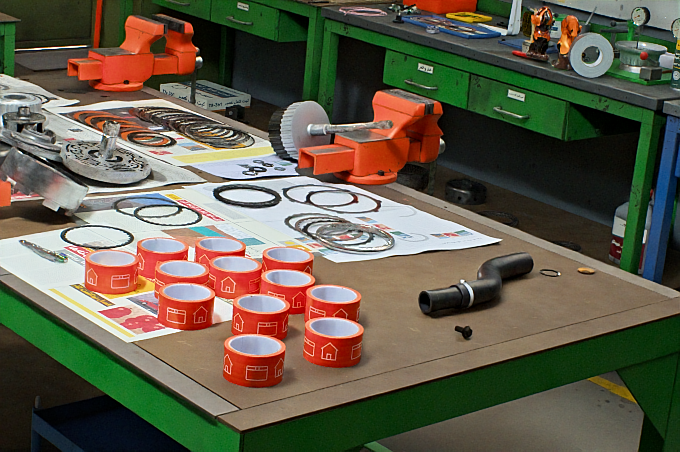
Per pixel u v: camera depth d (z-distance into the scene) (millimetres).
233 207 3146
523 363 2493
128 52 4123
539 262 2973
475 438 4168
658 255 4603
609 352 2646
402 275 2822
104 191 3171
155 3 6516
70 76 4229
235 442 2125
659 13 5207
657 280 4638
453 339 2525
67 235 2872
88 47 8995
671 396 2836
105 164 3208
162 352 2359
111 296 2576
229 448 2138
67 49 8880
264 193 3268
